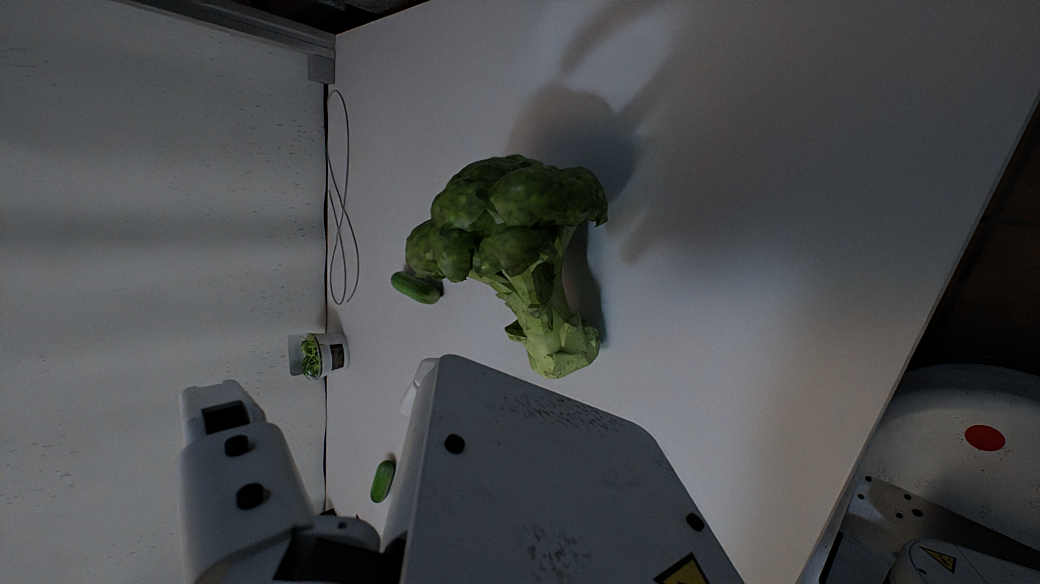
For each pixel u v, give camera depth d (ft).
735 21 0.787
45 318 2.014
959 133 0.586
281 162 2.453
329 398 3.069
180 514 0.223
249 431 0.271
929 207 0.615
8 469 2.088
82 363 2.151
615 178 1.021
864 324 0.685
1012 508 1.449
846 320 0.703
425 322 1.832
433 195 1.677
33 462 2.144
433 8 1.547
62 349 2.074
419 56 1.655
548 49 1.143
